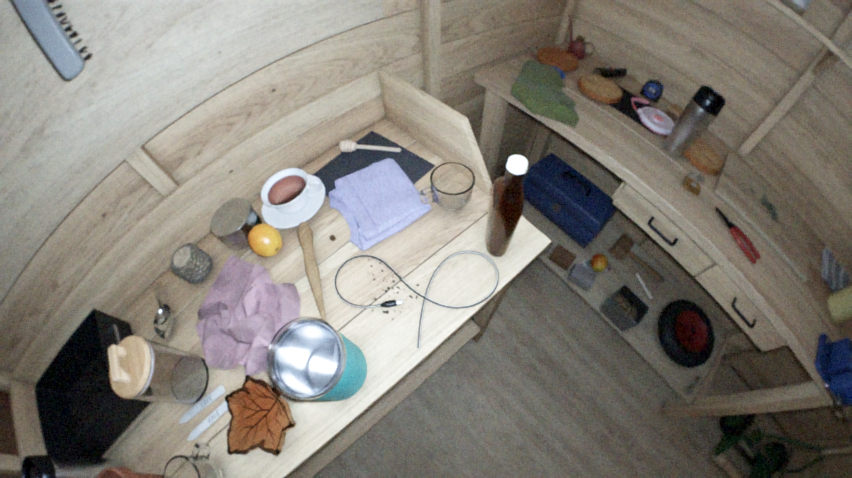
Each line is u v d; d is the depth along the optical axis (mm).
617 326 1167
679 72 750
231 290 511
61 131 206
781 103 527
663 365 1110
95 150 270
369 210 569
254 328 450
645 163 664
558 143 1405
